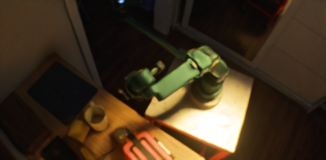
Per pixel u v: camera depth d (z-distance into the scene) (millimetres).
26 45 879
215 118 944
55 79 976
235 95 1007
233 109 971
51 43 1016
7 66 838
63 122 877
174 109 954
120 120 907
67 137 852
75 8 1007
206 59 575
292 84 1911
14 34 789
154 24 2312
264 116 1933
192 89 957
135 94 581
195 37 2292
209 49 593
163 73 2096
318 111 1990
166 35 2337
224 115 954
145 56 2181
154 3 2239
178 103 970
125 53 2185
